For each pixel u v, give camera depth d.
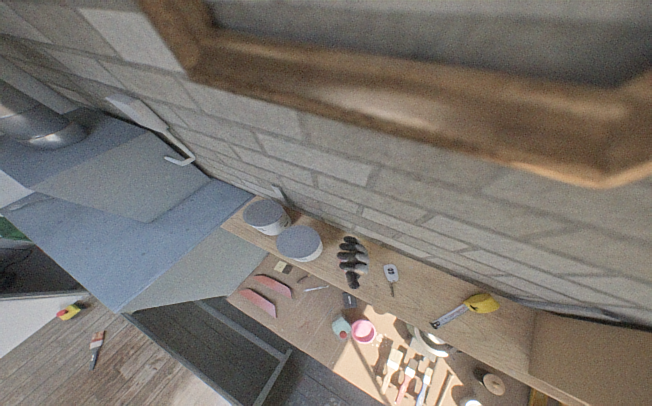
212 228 0.648
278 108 0.226
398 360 0.831
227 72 0.177
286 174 0.406
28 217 0.696
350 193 0.348
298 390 1.409
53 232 0.655
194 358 1.536
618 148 0.100
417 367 0.847
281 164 0.370
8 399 0.828
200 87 0.259
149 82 0.311
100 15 0.219
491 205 0.212
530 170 0.126
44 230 0.661
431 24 0.105
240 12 0.146
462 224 0.274
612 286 0.247
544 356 0.371
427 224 0.322
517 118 0.111
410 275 0.494
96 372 0.874
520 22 0.091
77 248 0.616
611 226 0.168
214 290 0.880
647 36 0.080
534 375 0.365
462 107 0.119
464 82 0.107
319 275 0.500
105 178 0.497
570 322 0.370
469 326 0.425
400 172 0.231
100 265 0.580
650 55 0.084
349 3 0.113
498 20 0.094
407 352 0.879
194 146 0.526
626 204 0.146
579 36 0.087
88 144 0.488
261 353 1.544
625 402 0.260
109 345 0.933
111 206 0.543
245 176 0.569
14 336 0.914
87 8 0.218
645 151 0.093
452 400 0.783
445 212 0.265
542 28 0.090
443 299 0.458
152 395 0.823
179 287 0.658
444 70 0.108
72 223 0.675
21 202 0.740
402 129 0.142
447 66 0.107
